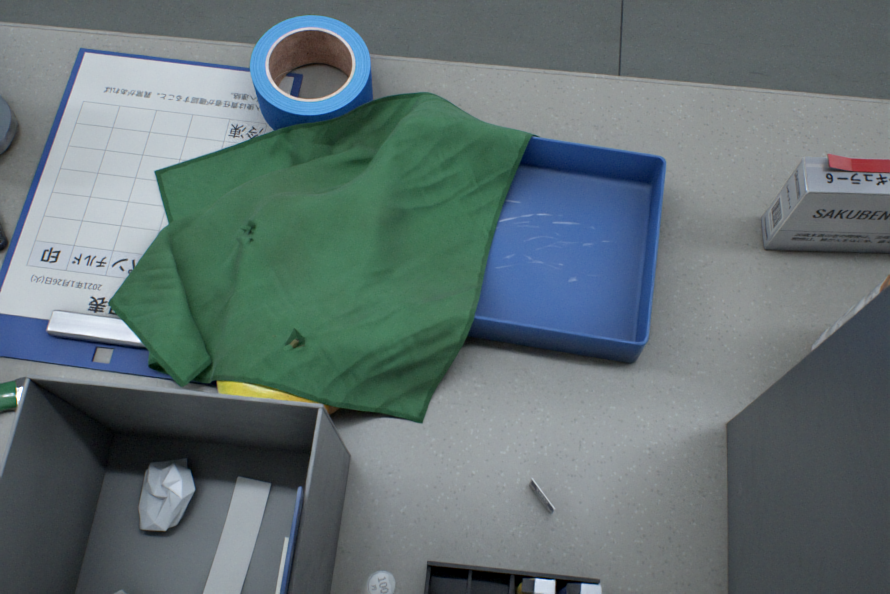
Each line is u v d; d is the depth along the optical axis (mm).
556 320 766
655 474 720
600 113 847
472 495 714
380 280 736
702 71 1799
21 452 583
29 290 776
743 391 746
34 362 756
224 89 852
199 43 876
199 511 706
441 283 753
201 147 828
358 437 732
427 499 713
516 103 851
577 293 775
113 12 1854
